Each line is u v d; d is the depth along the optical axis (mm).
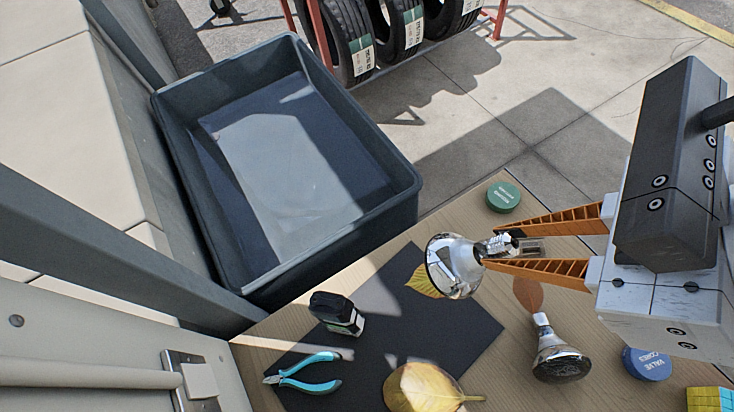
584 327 555
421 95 2086
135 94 1069
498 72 2115
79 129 763
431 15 2251
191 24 2720
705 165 162
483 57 2194
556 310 572
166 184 865
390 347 566
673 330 189
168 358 397
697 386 502
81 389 280
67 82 852
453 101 2036
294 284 865
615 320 212
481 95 2036
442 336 566
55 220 294
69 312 312
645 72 1995
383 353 563
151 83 1222
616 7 2302
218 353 542
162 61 2066
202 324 549
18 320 261
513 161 1788
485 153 1830
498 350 552
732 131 1744
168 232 707
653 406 496
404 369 543
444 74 2156
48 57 914
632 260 210
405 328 578
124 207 644
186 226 829
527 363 538
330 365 562
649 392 504
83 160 715
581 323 559
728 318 175
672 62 2012
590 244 1533
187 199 961
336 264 915
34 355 259
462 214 676
